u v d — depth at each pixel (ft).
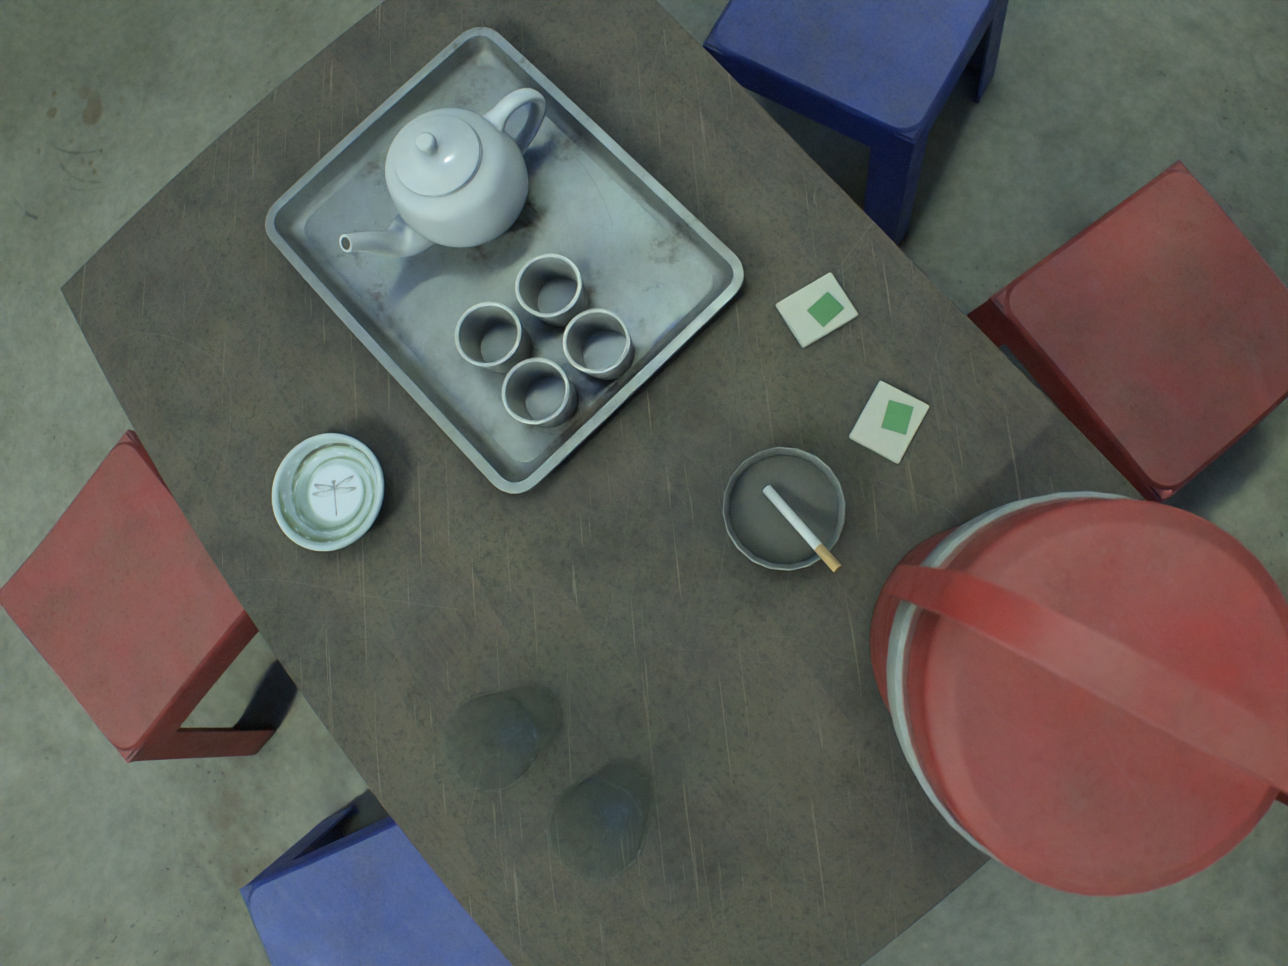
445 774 2.180
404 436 2.363
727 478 2.279
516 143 2.400
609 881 2.103
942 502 2.230
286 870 2.719
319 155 2.552
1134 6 4.108
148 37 4.496
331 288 2.407
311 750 3.676
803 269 2.379
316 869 2.704
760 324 2.357
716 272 2.382
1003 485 2.228
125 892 3.595
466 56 2.547
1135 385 2.839
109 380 2.461
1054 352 2.879
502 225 2.283
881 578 2.203
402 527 2.313
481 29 2.515
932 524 2.221
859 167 4.033
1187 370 2.837
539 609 2.246
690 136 2.481
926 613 1.421
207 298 2.487
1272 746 0.863
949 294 3.884
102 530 2.985
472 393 2.367
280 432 2.389
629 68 2.536
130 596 2.929
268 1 4.463
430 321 2.416
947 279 3.898
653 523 2.269
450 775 2.179
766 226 2.411
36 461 4.039
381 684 2.235
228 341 2.455
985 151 4.006
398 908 2.665
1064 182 3.951
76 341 4.150
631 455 2.309
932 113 3.102
